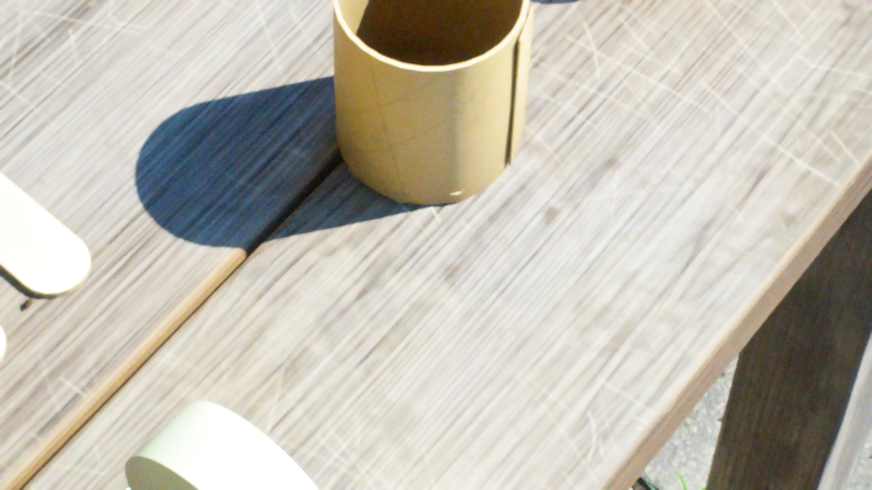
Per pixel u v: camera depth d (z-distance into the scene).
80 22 0.625
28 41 0.621
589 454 0.551
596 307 0.575
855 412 0.903
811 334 0.857
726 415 0.941
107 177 0.596
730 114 0.611
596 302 0.576
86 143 0.602
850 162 0.603
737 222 0.591
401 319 0.572
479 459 0.550
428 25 0.605
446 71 0.545
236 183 0.595
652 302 0.577
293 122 0.607
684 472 1.451
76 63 0.617
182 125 0.606
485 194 0.595
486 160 0.584
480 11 0.594
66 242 0.581
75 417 0.556
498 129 0.577
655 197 0.595
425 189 0.586
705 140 0.606
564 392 0.561
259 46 0.622
